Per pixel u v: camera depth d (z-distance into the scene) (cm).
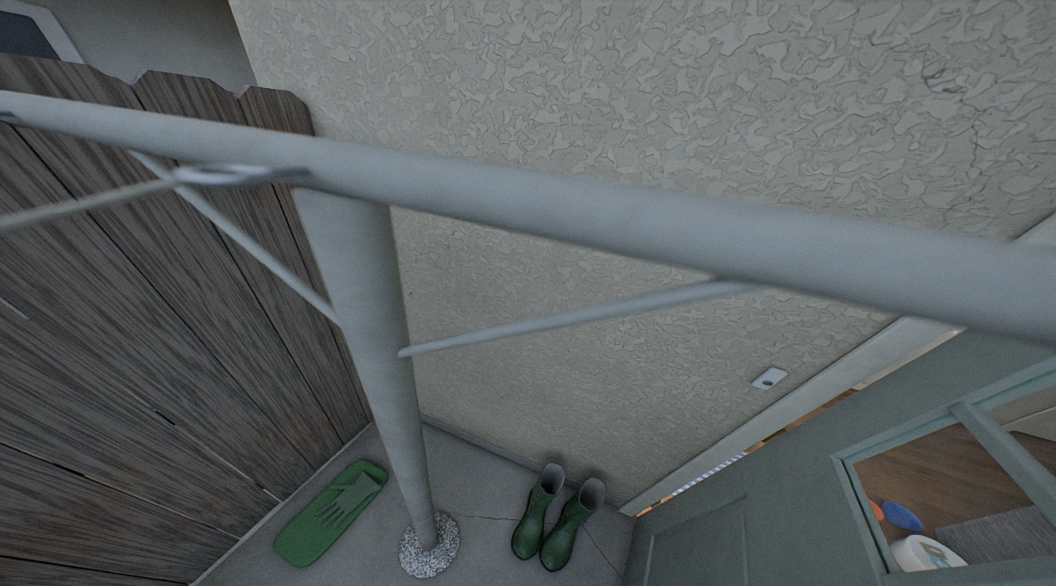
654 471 105.2
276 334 87.5
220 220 30.1
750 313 59.3
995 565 32.5
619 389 87.0
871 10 33.8
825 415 63.5
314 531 113.8
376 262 23.6
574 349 84.4
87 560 69.3
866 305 12.2
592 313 18.8
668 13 39.8
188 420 76.1
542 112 52.4
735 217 12.1
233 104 58.8
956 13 31.9
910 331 49.6
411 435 45.4
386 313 27.5
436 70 54.9
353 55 59.1
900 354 52.2
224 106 57.8
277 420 101.1
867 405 55.7
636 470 109.3
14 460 53.1
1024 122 34.3
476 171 15.4
